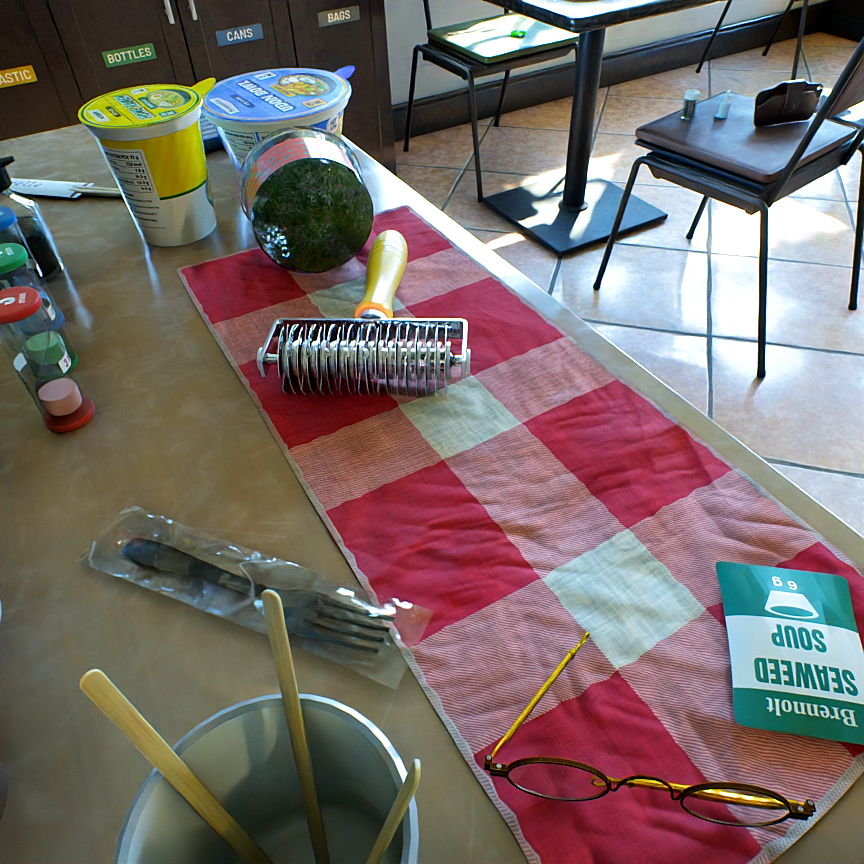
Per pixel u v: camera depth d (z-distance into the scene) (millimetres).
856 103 1493
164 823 208
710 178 1645
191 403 461
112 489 408
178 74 1913
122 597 355
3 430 448
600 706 305
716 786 256
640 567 356
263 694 316
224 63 1958
